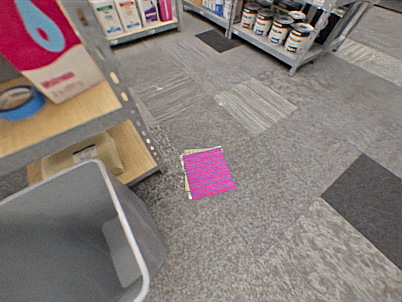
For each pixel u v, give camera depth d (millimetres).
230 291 581
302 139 953
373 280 602
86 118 361
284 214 725
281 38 1276
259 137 958
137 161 728
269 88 1207
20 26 272
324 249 654
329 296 576
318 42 1336
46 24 293
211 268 616
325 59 1434
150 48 1508
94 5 1210
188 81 1243
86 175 424
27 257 360
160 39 1606
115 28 1385
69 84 377
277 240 669
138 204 572
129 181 678
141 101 1116
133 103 392
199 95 1156
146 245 381
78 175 407
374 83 1252
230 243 662
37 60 312
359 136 969
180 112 1063
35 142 326
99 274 520
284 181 810
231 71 1320
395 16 1988
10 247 341
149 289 582
